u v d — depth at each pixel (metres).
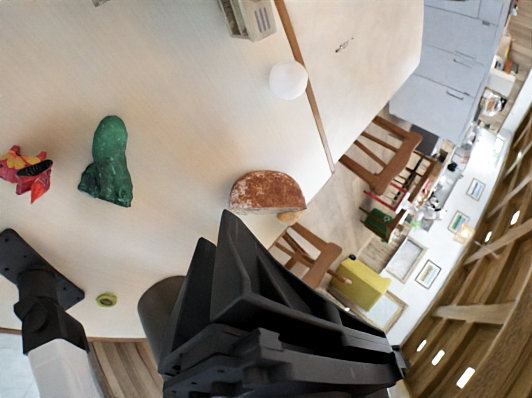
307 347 0.093
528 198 3.180
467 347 2.521
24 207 0.190
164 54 0.254
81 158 0.235
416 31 0.757
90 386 0.159
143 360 0.912
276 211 0.506
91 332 0.353
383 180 1.049
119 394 0.622
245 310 0.072
